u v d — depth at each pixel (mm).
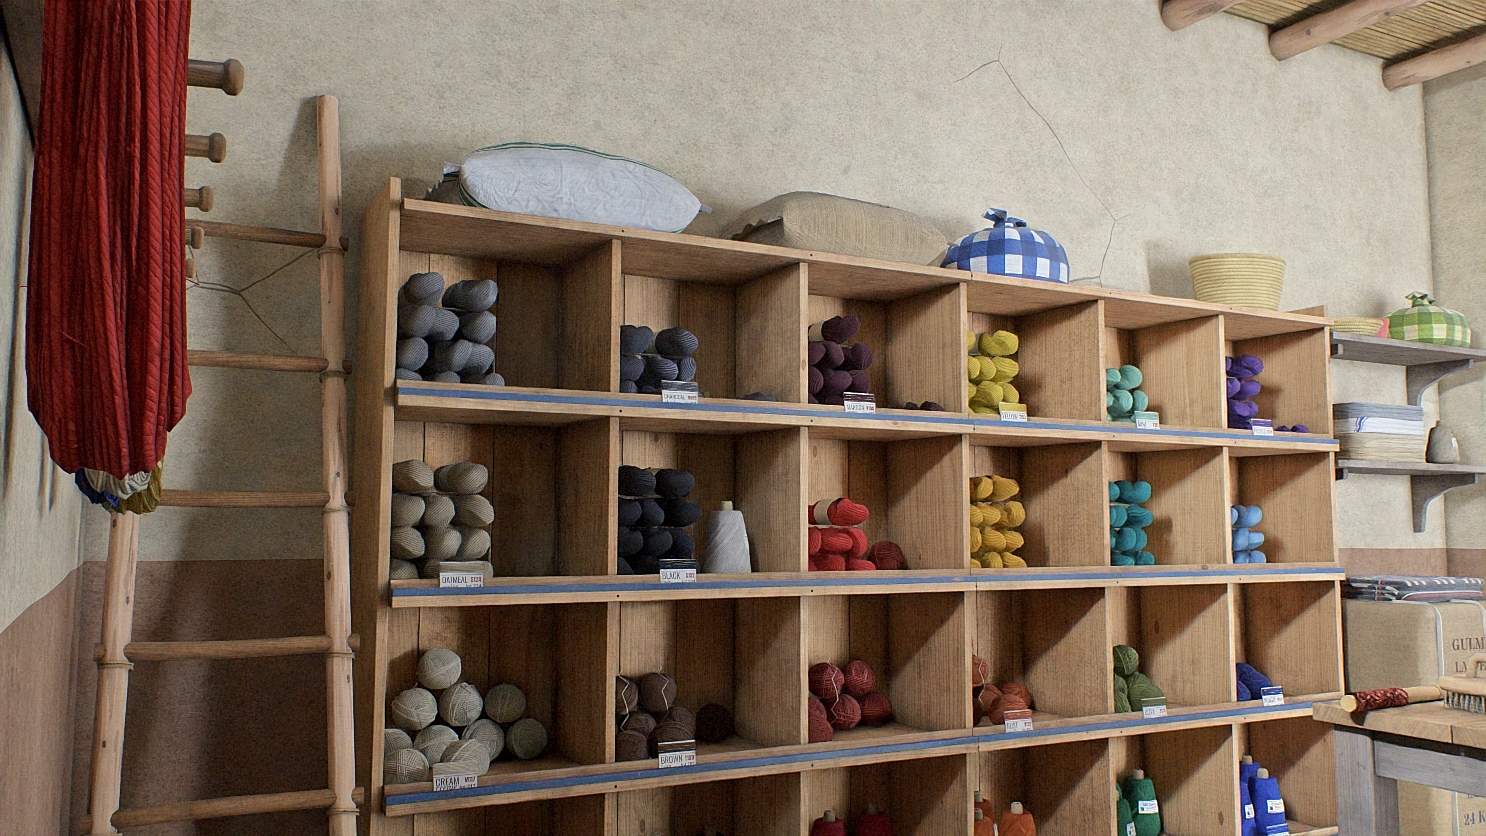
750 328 3020
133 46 315
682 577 2581
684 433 3001
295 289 2599
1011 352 3152
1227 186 4059
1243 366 3600
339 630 2244
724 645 3007
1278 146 4203
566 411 2465
